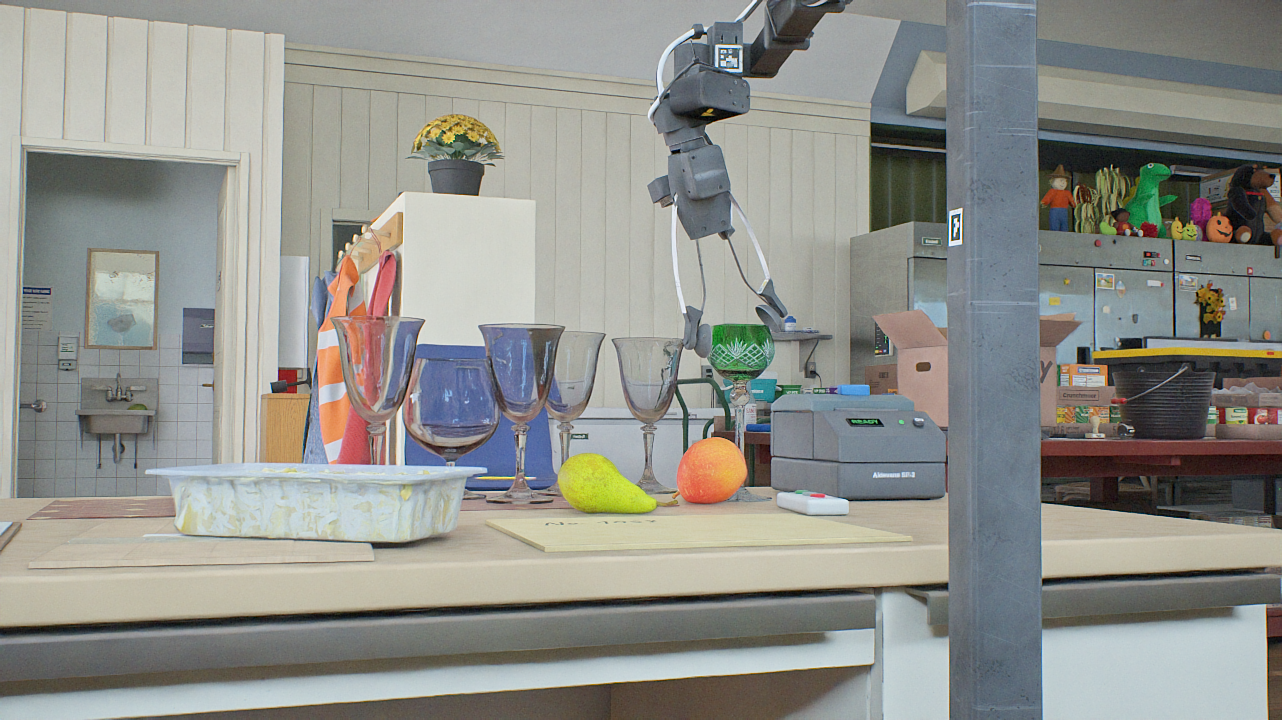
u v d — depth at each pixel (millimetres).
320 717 1411
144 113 5811
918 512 1241
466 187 3631
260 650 752
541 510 1234
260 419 5846
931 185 11415
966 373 618
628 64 8395
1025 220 618
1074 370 5034
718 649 891
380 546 898
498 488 2948
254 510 895
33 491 7114
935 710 951
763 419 5516
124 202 7345
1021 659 607
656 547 895
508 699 1486
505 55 8123
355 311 3637
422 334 3414
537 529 994
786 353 8803
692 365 8552
